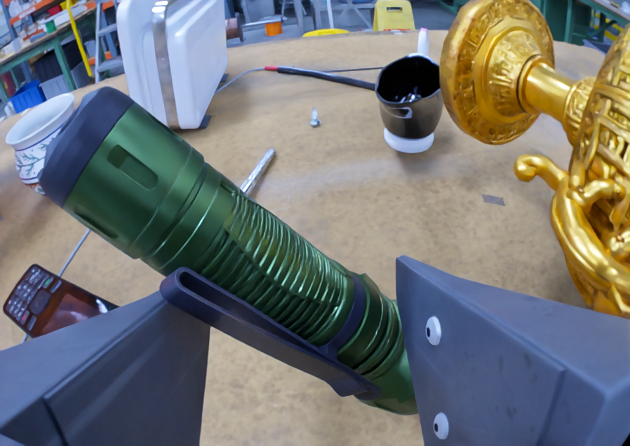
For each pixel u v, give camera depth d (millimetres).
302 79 436
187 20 308
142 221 61
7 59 1946
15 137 294
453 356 59
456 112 211
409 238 239
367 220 256
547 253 208
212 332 208
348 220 258
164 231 64
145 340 58
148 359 58
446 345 62
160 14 270
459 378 55
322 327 84
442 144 308
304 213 269
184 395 71
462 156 293
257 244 74
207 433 162
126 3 255
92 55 3905
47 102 324
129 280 244
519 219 234
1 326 220
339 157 311
